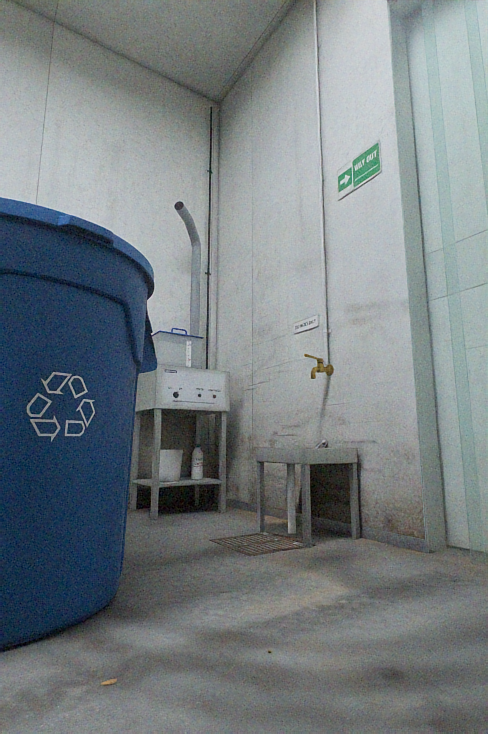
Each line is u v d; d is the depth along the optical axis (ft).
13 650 2.546
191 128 10.221
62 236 2.962
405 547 5.085
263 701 2.044
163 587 3.675
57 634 2.761
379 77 6.227
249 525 6.511
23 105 8.128
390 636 2.741
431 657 2.471
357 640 2.684
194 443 8.846
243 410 8.438
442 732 1.826
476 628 2.863
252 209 8.921
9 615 2.563
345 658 2.458
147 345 4.414
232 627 2.872
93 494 3.046
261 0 8.304
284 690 2.136
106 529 3.170
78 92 8.780
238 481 8.334
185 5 8.402
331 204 6.838
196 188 10.035
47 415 2.820
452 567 4.292
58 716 1.928
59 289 2.958
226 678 2.245
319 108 7.273
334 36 7.200
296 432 7.007
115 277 3.286
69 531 2.859
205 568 4.242
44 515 2.745
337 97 6.976
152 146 9.551
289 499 5.690
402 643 2.645
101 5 8.405
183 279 9.468
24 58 8.275
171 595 3.480
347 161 6.623
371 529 5.528
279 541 5.418
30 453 2.730
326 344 6.505
